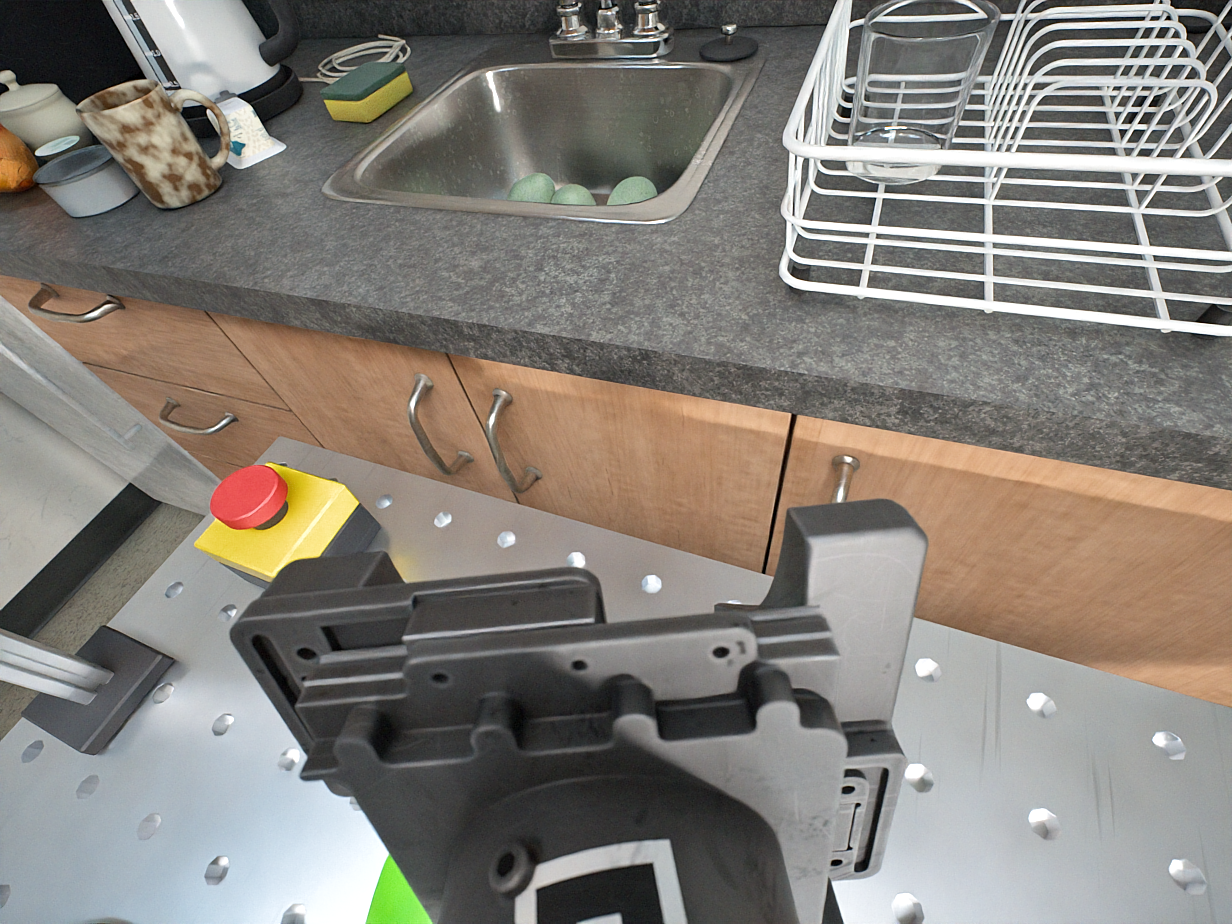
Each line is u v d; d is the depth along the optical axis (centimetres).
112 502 148.4
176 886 28.3
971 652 30.2
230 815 29.9
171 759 32.1
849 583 9.6
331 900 27.1
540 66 71.9
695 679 8.1
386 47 84.9
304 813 29.6
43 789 32.0
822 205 45.4
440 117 69.8
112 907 28.1
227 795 30.6
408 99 70.9
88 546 145.4
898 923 24.1
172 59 66.0
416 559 38.0
